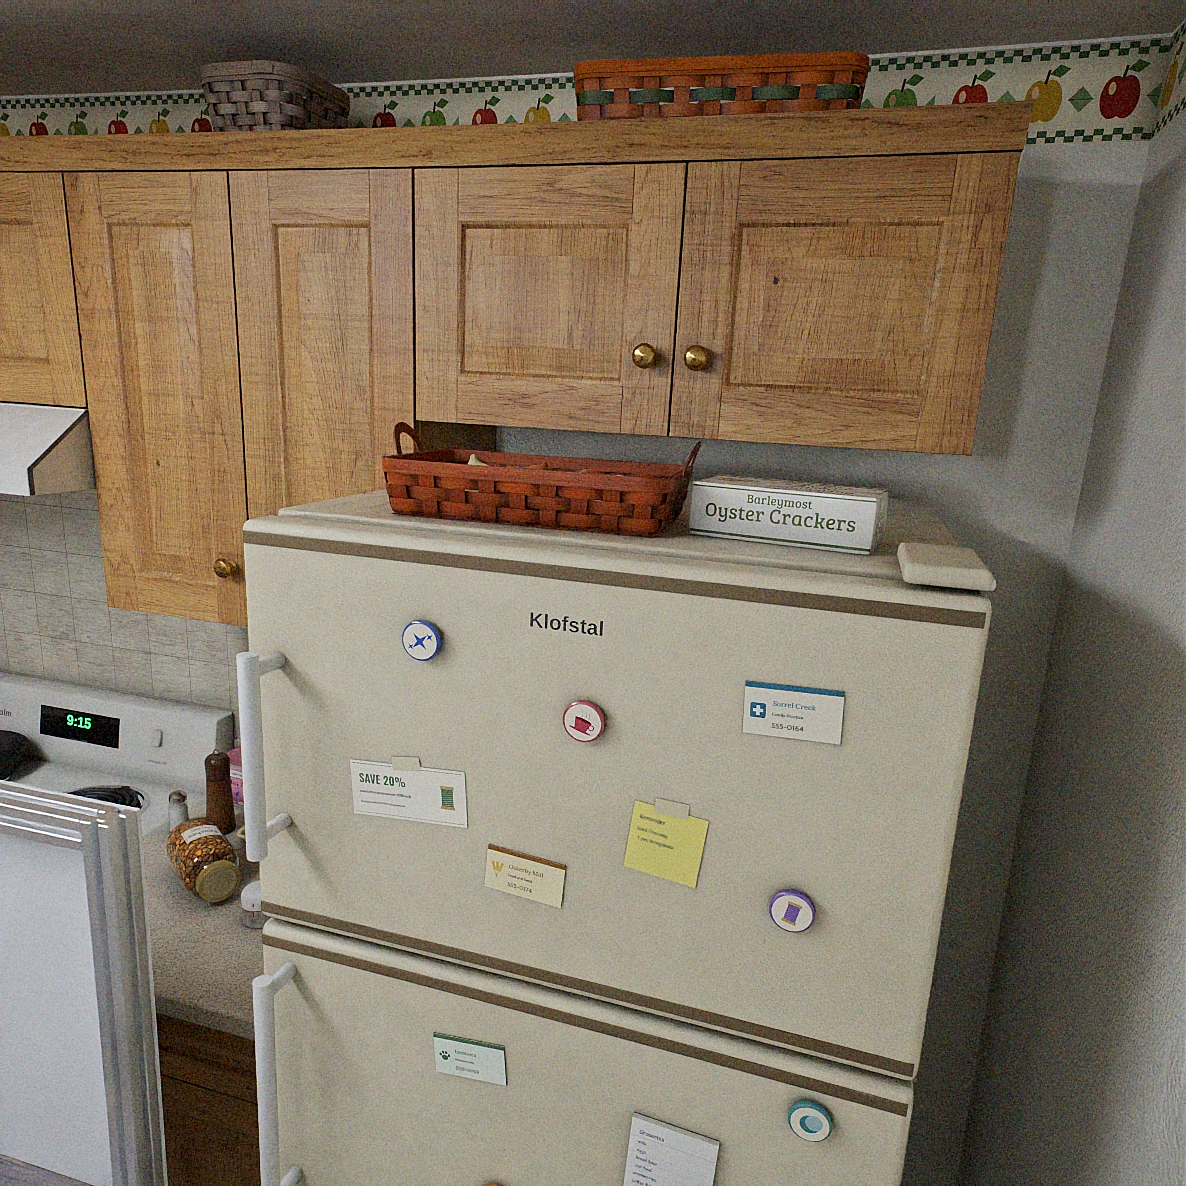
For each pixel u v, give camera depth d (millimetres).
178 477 1470
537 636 843
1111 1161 939
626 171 1147
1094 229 1282
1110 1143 946
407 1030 1003
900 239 1075
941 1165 1691
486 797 901
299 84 1344
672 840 847
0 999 1131
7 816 1008
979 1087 1577
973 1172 1556
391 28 1310
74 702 2009
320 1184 1100
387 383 1316
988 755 1492
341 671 920
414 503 955
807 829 804
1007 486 1391
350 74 1517
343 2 1231
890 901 796
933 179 1046
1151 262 1161
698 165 1119
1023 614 1426
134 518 1520
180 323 1404
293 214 1301
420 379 1299
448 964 980
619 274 1186
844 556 854
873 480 1448
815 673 770
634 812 853
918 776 763
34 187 1424
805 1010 846
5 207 1449
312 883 997
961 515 1420
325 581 901
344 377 1337
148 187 1363
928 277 1077
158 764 1953
